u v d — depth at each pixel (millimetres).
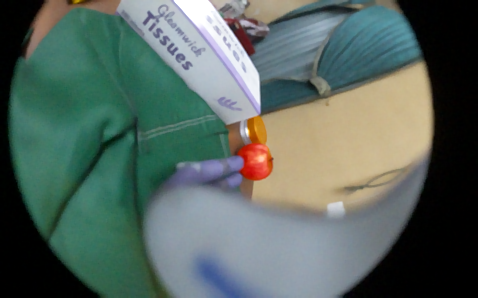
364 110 506
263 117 1013
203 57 140
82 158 54
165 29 119
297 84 832
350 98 613
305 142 667
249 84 187
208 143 191
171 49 137
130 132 95
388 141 326
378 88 484
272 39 1992
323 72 708
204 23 129
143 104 122
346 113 586
